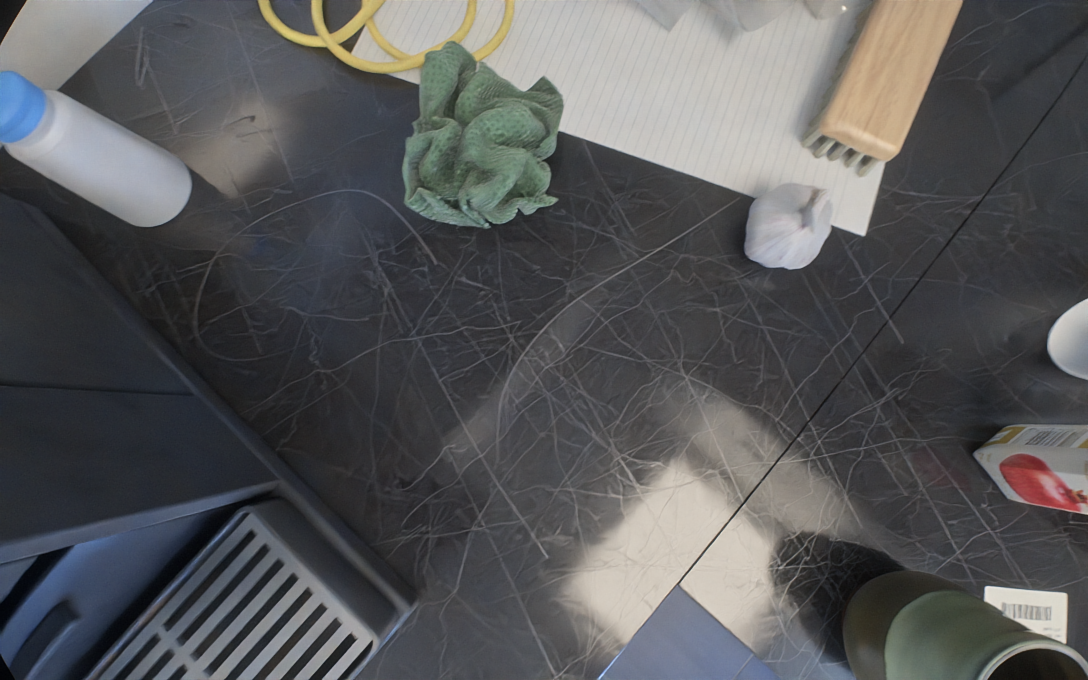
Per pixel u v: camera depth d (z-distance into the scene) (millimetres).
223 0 360
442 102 307
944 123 337
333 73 349
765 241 290
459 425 308
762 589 291
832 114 295
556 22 352
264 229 331
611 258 324
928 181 330
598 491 301
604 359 314
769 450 303
